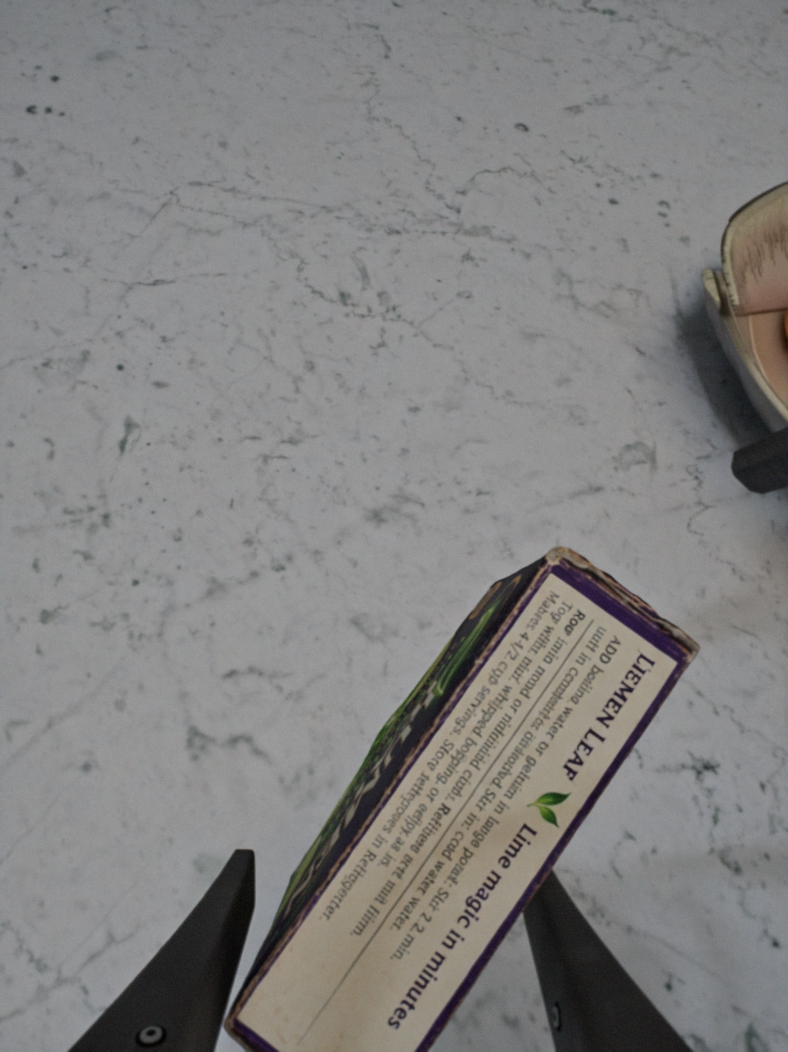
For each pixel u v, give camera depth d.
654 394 0.433
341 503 0.384
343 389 0.416
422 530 0.381
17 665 0.333
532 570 0.128
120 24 0.547
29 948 0.286
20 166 0.473
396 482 0.392
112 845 0.304
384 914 0.117
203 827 0.310
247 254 0.455
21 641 0.338
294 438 0.399
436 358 0.432
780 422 0.357
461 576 0.371
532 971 0.297
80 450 0.385
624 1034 0.096
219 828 0.311
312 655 0.347
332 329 0.435
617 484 0.403
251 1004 0.115
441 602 0.364
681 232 0.497
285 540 0.372
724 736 0.346
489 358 0.435
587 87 0.560
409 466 0.397
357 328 0.437
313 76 0.538
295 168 0.493
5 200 0.459
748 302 0.424
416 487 0.392
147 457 0.386
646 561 0.384
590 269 0.474
